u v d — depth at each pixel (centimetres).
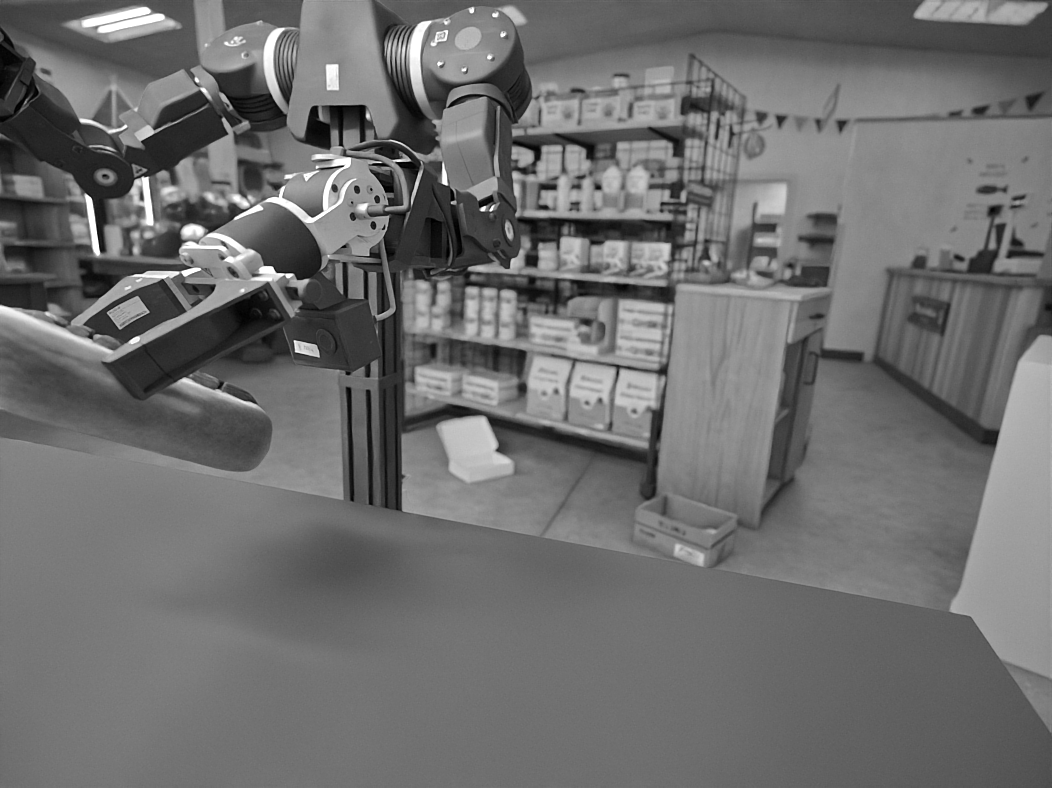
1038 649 150.6
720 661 34.3
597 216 235.2
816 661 34.7
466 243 55.3
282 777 25.7
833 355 603.6
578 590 40.8
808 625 38.1
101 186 72.8
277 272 38.3
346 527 47.9
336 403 359.4
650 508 210.9
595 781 26.2
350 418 84.0
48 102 65.4
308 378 417.3
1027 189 531.2
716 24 865.9
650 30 872.4
